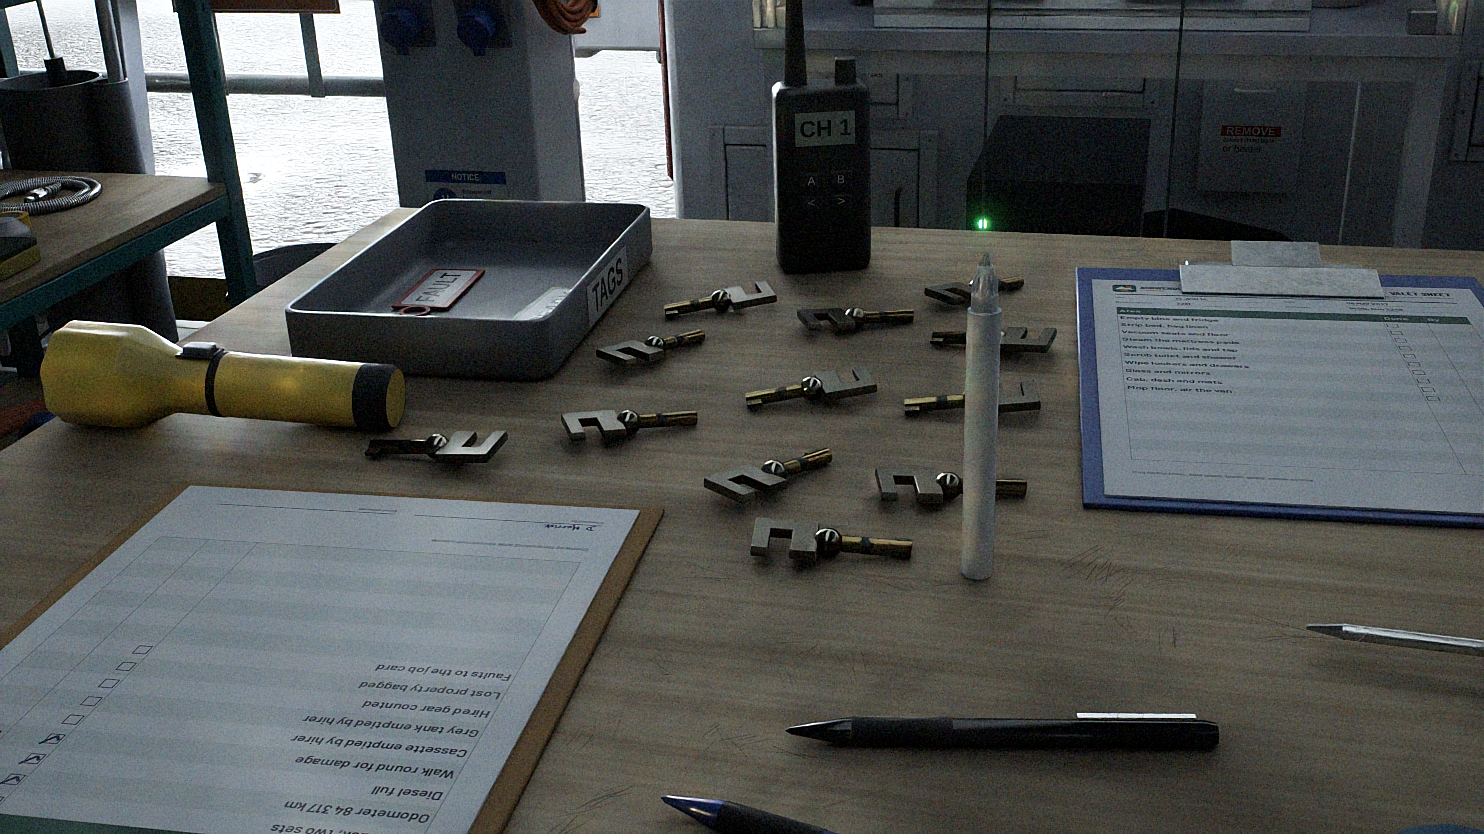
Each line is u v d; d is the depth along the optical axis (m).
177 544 0.643
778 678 0.543
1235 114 2.687
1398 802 0.469
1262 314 0.847
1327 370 0.771
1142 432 0.711
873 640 0.563
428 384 0.807
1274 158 2.701
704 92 2.936
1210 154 2.725
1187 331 0.827
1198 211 2.791
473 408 0.775
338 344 0.816
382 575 0.612
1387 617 0.565
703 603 0.592
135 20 2.805
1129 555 0.614
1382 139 2.662
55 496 0.699
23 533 0.666
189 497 0.683
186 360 0.750
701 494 0.678
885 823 0.468
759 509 0.662
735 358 0.825
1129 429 0.714
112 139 2.544
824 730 0.503
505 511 0.660
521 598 0.592
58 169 2.542
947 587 0.596
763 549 0.609
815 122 0.912
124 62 2.785
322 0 2.885
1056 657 0.549
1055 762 0.493
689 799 0.471
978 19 1.921
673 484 0.688
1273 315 0.845
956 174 2.876
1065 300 0.891
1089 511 0.650
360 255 0.904
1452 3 1.770
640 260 0.958
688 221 1.065
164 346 0.756
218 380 0.744
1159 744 0.495
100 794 0.489
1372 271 0.883
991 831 0.463
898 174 2.893
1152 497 0.652
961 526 0.642
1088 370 0.785
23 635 0.580
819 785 0.487
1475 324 0.822
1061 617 0.573
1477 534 0.620
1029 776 0.487
